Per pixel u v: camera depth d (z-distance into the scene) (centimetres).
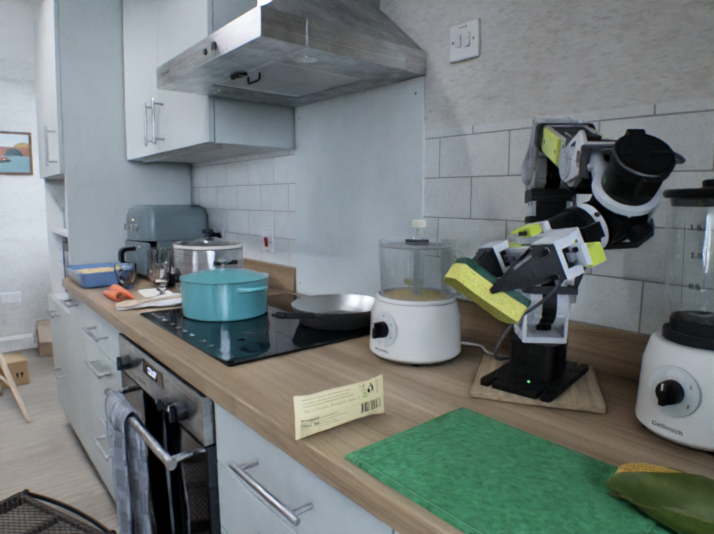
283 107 167.6
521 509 52.2
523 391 81.2
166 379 110.1
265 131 164.2
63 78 199.7
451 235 123.3
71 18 198.8
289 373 95.6
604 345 94.7
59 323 234.1
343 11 117.1
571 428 72.2
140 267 202.6
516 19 104.9
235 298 132.8
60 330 233.6
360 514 63.0
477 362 102.5
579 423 73.8
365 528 62.4
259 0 137.6
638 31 86.5
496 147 111.3
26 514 180.7
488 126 112.4
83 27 202.2
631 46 87.7
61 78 199.2
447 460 62.6
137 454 121.6
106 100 211.6
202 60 114.9
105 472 183.1
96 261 216.1
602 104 92.8
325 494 68.8
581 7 93.9
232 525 94.8
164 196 232.8
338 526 67.0
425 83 125.6
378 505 56.9
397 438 68.6
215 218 226.4
